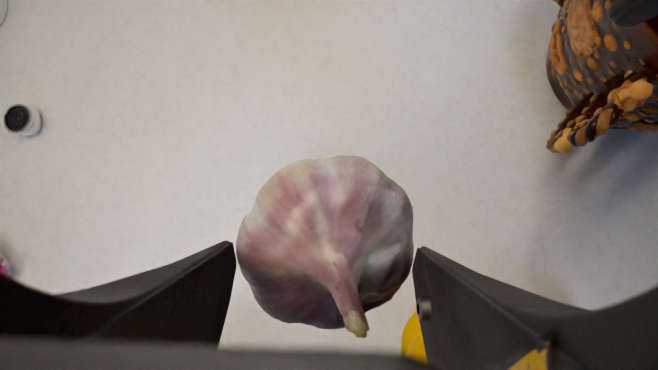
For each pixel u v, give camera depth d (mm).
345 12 395
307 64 391
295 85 389
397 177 375
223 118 389
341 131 382
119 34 404
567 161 369
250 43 396
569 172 368
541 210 365
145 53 400
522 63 381
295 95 388
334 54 391
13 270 382
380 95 384
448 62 384
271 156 383
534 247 362
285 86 389
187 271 104
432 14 390
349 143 380
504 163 371
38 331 54
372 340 360
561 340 64
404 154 377
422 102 381
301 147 382
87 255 381
